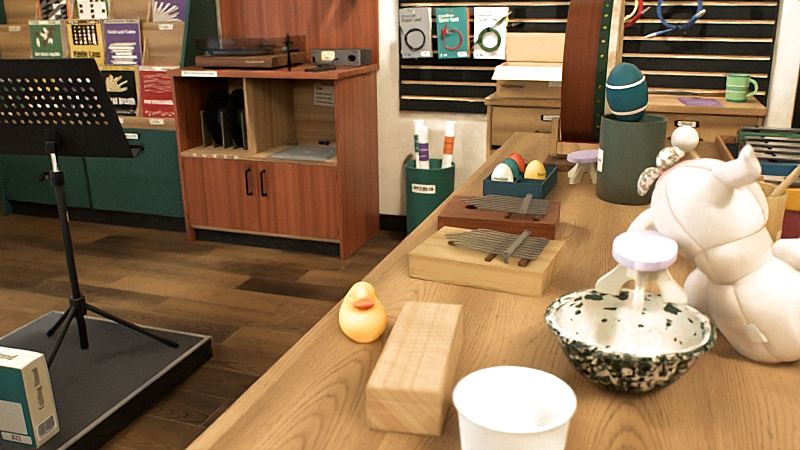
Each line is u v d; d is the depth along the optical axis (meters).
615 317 0.734
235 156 3.443
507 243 0.935
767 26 2.981
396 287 0.904
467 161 3.613
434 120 3.606
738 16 3.006
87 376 2.196
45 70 1.917
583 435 0.589
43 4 3.923
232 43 3.826
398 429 0.593
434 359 0.627
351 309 0.762
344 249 3.411
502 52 3.302
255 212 3.501
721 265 0.680
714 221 0.669
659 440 0.580
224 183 3.510
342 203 3.337
